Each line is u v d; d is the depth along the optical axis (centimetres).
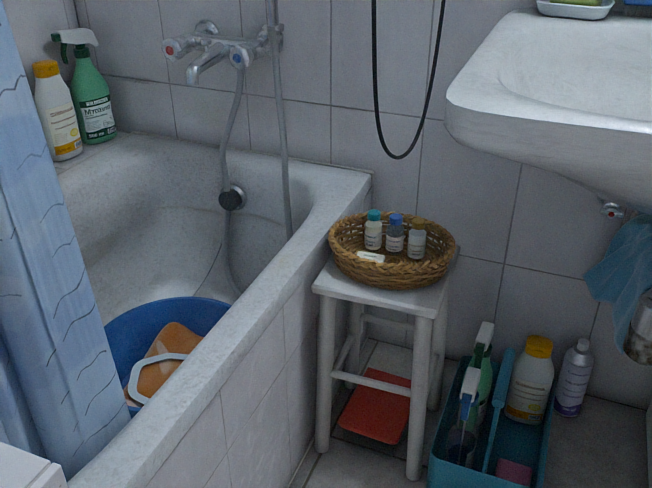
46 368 63.4
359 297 104.5
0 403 60.7
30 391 64.7
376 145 131.4
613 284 111.3
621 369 135.5
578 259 126.7
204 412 82.3
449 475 114.6
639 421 135.5
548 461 126.6
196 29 133.0
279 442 112.5
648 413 132.0
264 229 144.9
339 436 132.2
